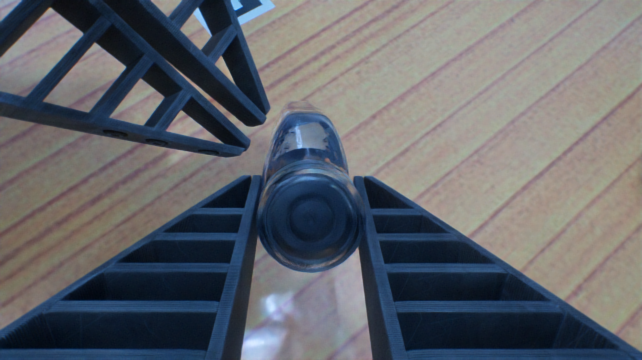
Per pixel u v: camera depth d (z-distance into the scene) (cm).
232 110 11.2
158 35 9.8
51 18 32.5
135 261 8.5
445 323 7.1
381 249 8.9
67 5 9.0
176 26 9.6
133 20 9.8
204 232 9.9
